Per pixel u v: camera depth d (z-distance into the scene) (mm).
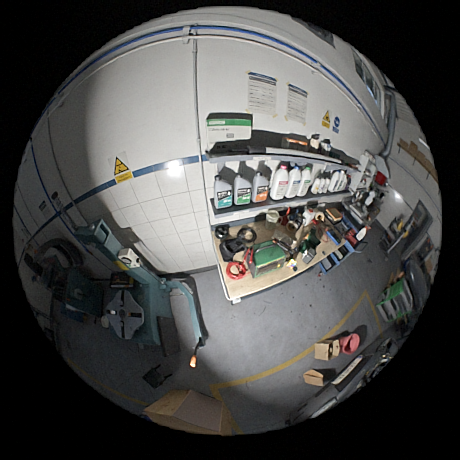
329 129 677
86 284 875
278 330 1085
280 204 872
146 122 439
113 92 199
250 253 814
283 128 659
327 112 547
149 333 643
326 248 963
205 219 1063
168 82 311
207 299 1455
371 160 919
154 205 822
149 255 1188
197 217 1023
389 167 1275
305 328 1022
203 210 993
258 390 422
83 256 852
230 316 1285
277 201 895
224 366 762
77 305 501
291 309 1273
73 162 314
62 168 261
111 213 717
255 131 652
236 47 191
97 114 237
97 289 1082
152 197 774
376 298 835
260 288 770
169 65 225
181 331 1094
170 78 296
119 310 669
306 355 705
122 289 902
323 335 853
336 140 767
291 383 405
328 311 1105
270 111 559
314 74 286
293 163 822
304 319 1124
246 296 1306
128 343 751
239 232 1145
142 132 469
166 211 891
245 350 929
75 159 314
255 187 788
